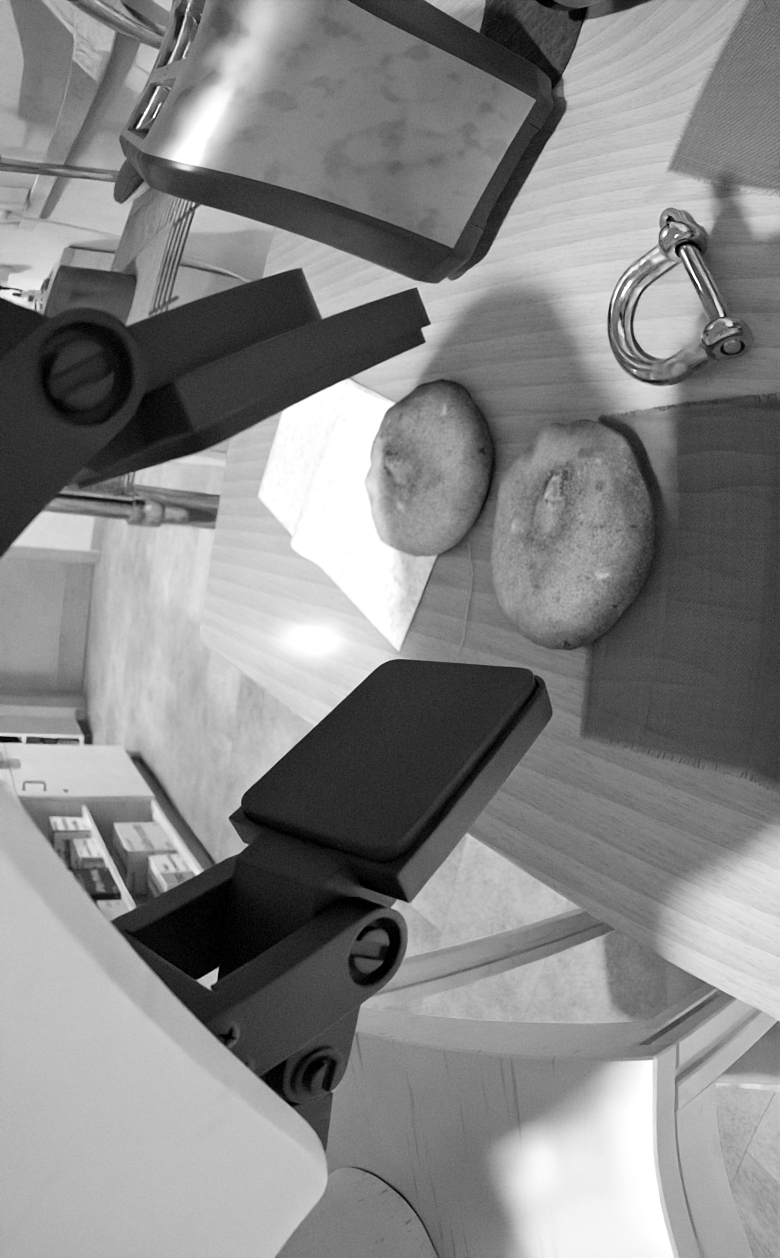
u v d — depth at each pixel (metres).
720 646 0.225
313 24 0.208
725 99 0.199
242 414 0.065
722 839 0.217
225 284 1.628
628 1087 0.215
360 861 0.085
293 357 0.068
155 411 0.062
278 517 0.504
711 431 0.229
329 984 0.077
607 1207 0.205
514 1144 0.257
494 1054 0.282
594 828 0.266
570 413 0.289
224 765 2.593
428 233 0.306
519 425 0.314
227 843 2.551
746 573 0.217
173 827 2.886
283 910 0.086
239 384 0.063
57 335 0.054
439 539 0.338
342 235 0.302
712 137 0.206
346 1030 0.087
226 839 2.559
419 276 0.335
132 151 0.293
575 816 0.275
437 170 0.282
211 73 0.221
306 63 0.221
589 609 0.260
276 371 0.066
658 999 1.041
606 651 0.267
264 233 1.303
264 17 0.204
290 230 0.296
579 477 0.262
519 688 0.102
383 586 0.393
